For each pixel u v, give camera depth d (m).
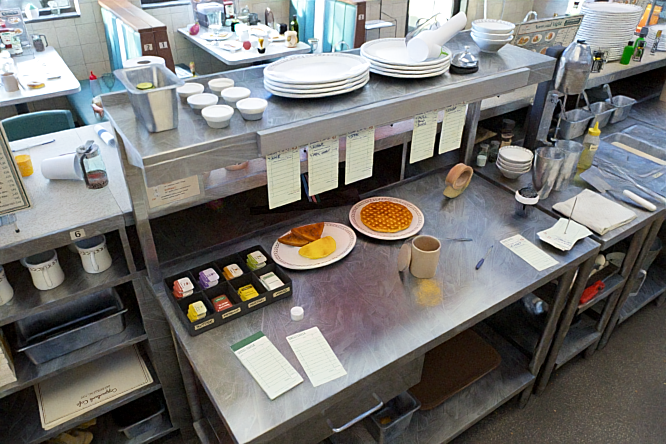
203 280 1.416
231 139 1.060
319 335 1.295
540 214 1.785
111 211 1.374
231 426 1.076
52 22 3.862
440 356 2.052
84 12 3.953
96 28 4.056
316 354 1.243
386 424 1.636
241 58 3.688
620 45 2.566
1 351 1.392
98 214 1.361
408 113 1.291
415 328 1.322
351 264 1.536
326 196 1.844
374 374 1.210
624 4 2.614
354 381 1.179
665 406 2.157
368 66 1.279
